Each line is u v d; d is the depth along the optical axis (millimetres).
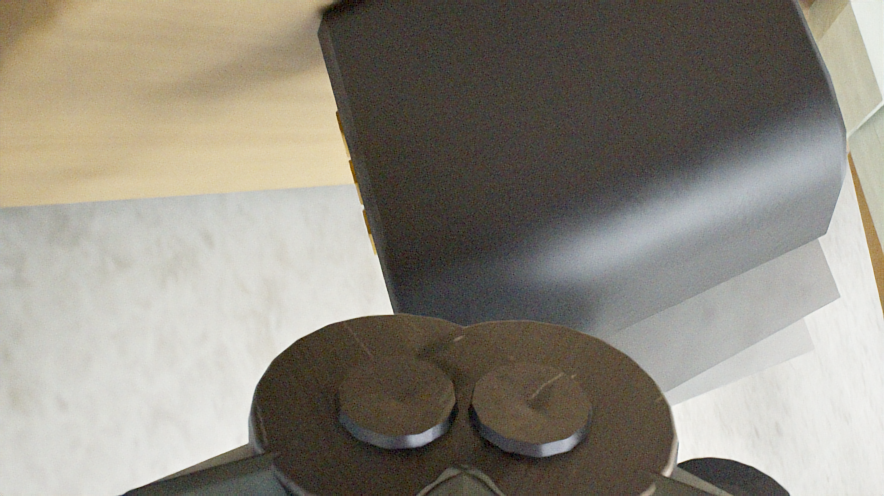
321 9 157
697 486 73
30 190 171
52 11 131
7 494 167
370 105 150
